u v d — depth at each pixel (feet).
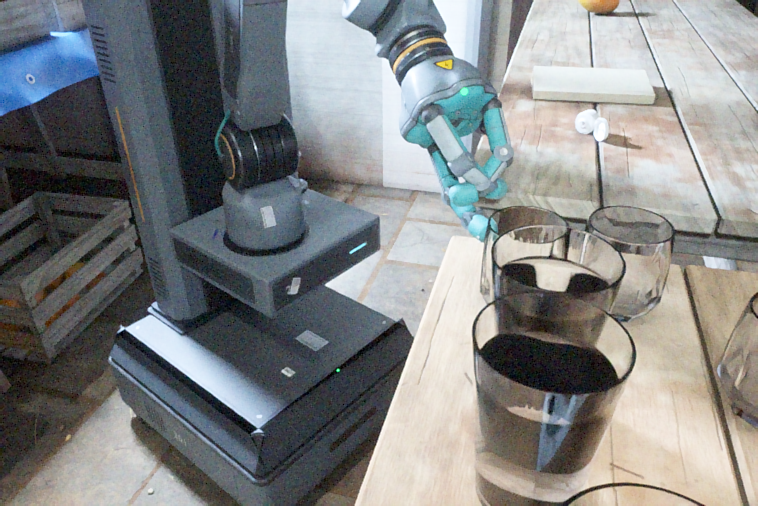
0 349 5.356
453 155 1.691
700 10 5.058
